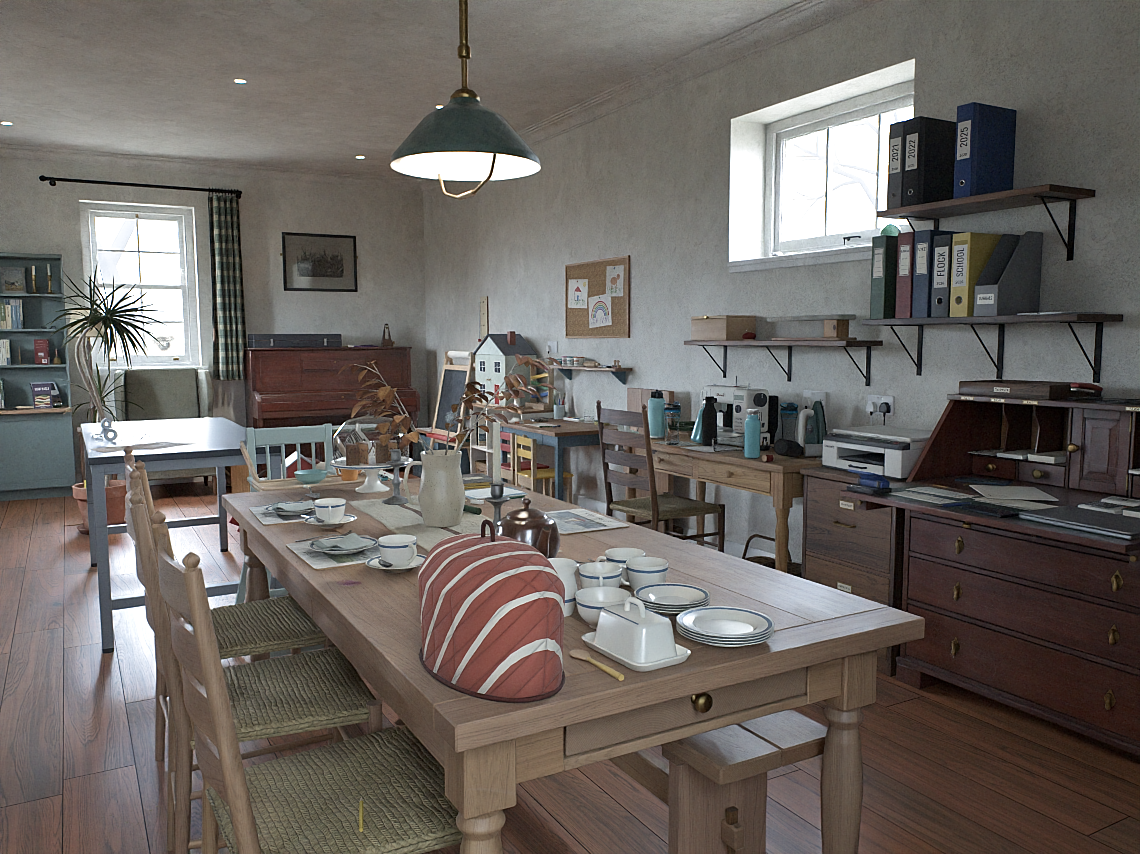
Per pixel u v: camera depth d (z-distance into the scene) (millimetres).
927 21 3711
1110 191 3104
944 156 3547
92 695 3242
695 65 4989
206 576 4864
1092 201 3160
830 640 1559
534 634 1289
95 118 6308
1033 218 3354
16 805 2478
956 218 3642
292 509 2697
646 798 2500
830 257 4226
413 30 4537
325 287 8523
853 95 4352
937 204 3404
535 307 6932
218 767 1421
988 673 3015
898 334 3926
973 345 3605
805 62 4322
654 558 1873
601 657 1476
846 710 1699
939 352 3747
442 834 1529
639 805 2462
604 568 1834
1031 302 3316
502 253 7397
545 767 1390
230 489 7681
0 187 7201
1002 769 2657
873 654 1720
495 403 6930
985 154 3313
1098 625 2680
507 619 1279
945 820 2379
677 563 2088
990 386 3211
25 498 7246
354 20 4391
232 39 4661
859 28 4024
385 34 4595
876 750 2783
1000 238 3342
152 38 4639
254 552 2835
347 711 2023
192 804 2479
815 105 4537
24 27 4467
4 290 7111
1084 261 3196
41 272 7366
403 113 6209
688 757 1817
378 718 2041
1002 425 3472
